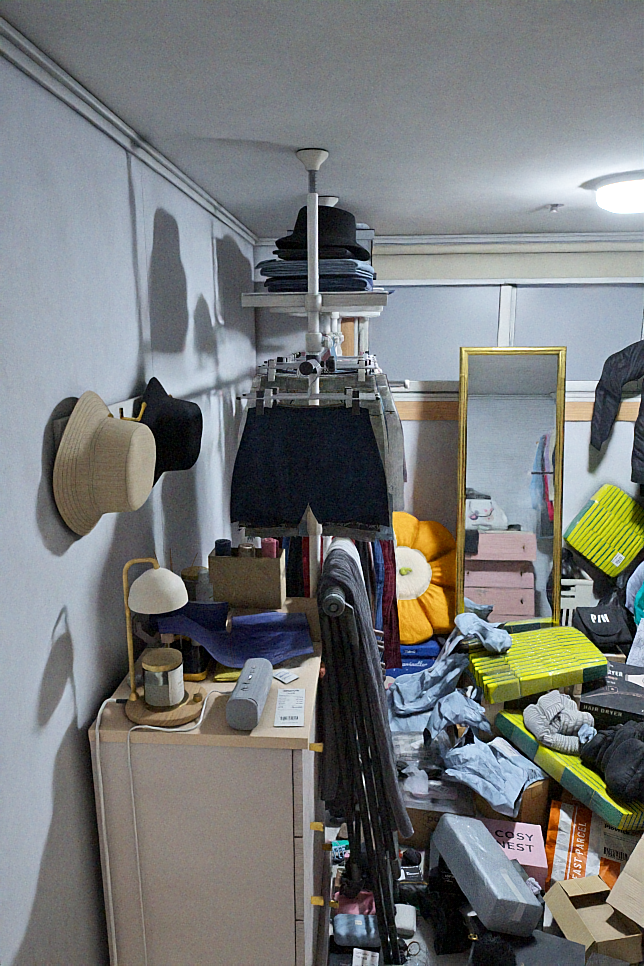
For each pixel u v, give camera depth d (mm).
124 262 1543
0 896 1041
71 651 1285
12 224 1056
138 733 1286
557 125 1494
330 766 1729
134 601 1274
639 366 3088
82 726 1339
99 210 1396
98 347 1399
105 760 1309
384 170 1903
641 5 944
